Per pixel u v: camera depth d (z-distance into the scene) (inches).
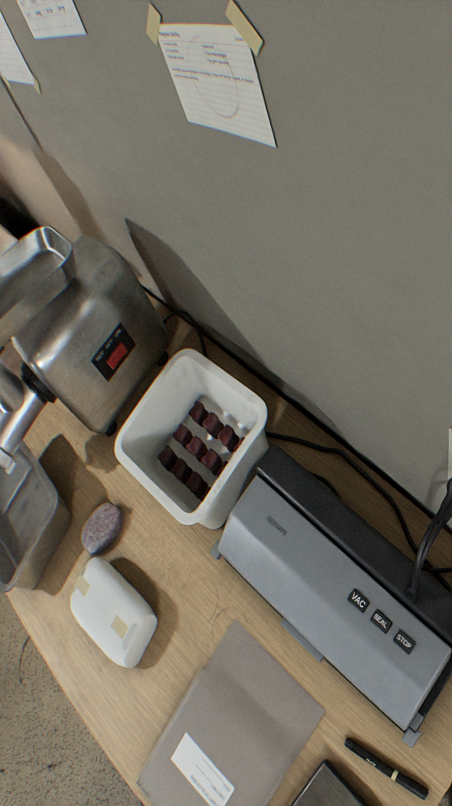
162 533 30.37
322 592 26.04
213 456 30.19
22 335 22.57
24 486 30.91
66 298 22.85
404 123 9.88
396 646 25.64
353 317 19.08
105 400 28.98
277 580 26.53
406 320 16.93
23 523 30.29
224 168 15.45
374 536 26.74
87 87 14.66
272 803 27.32
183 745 26.39
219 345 34.20
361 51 8.57
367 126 10.54
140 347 29.43
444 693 28.82
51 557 29.66
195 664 28.76
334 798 26.51
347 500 30.98
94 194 25.31
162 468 31.14
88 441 31.76
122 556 30.01
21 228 55.77
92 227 31.51
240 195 16.46
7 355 33.51
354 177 12.44
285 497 27.27
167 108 13.77
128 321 27.25
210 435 31.65
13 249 20.74
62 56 13.12
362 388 23.93
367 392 23.91
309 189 13.99
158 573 29.83
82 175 23.76
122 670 28.52
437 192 11.23
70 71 13.99
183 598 29.54
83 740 61.14
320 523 26.87
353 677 26.16
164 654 28.81
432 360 17.93
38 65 14.42
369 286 16.63
